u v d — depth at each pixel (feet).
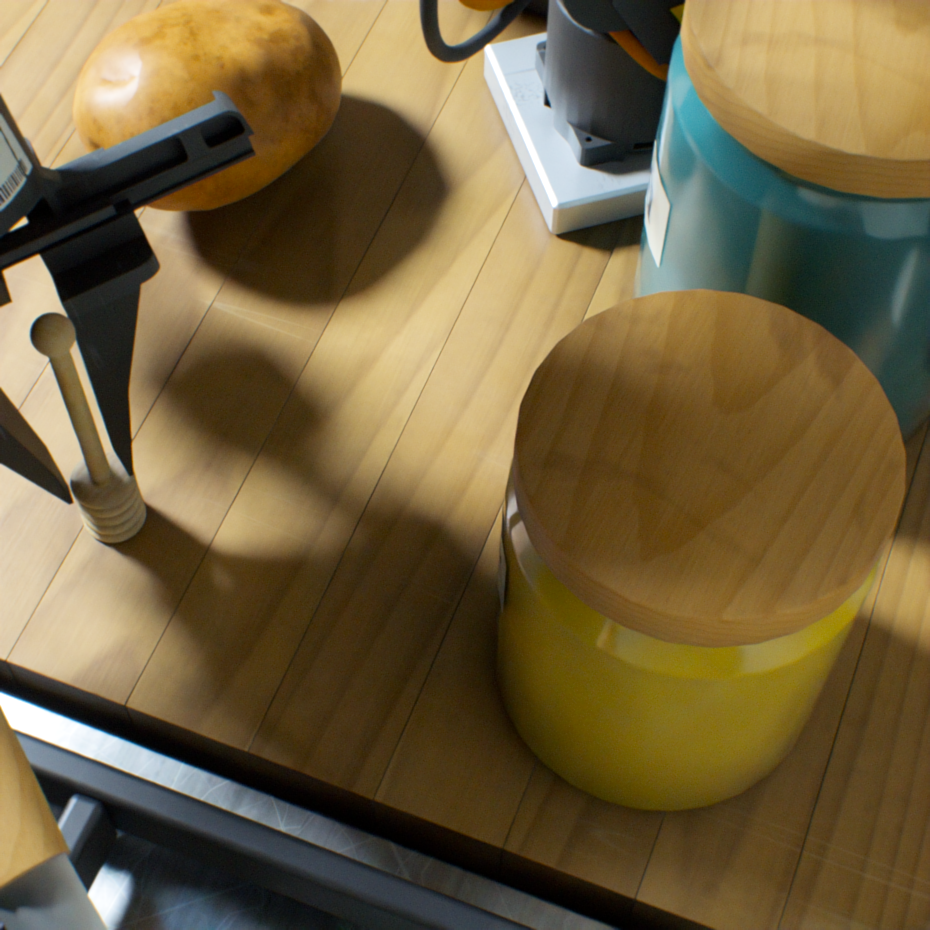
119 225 1.579
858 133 1.435
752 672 1.396
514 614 1.526
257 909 1.677
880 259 1.527
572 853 1.660
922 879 1.654
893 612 1.799
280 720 1.725
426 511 1.850
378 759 1.706
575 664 1.459
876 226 1.497
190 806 1.592
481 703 1.738
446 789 1.691
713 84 1.481
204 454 1.882
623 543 1.345
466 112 2.141
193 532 1.832
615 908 1.684
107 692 1.737
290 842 1.576
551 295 2.000
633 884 1.646
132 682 1.743
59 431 1.893
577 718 1.543
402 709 1.733
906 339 1.650
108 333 1.582
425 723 1.726
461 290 2.001
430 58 2.187
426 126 2.128
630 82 1.916
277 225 2.045
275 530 1.835
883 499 1.370
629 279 2.014
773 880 1.651
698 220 1.607
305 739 1.715
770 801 1.691
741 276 1.609
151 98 1.864
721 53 1.479
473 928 1.539
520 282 2.009
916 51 1.484
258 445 1.889
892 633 1.786
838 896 1.644
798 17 1.502
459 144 2.115
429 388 1.931
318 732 1.719
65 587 1.796
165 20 1.919
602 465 1.381
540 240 2.041
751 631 1.333
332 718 1.727
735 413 1.409
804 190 1.493
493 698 1.741
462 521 1.845
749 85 1.460
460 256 2.026
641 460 1.384
